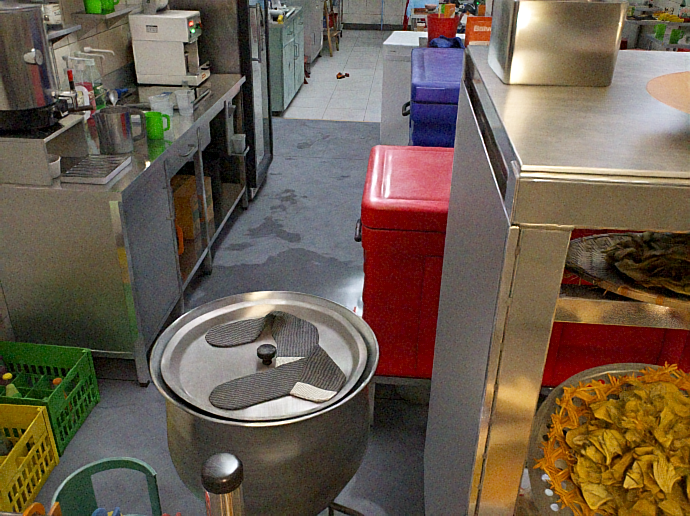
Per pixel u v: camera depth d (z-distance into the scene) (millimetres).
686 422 882
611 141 524
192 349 1216
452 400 808
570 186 462
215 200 3949
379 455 2330
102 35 3328
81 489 1421
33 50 2130
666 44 5848
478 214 661
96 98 2985
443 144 2888
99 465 1428
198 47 3900
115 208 2271
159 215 2672
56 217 2311
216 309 1305
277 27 5845
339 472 1127
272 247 3779
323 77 7812
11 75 2137
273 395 1096
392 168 2298
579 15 659
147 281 2581
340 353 1212
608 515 819
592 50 675
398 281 2146
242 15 3792
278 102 6162
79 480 1409
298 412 1034
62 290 2455
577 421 909
